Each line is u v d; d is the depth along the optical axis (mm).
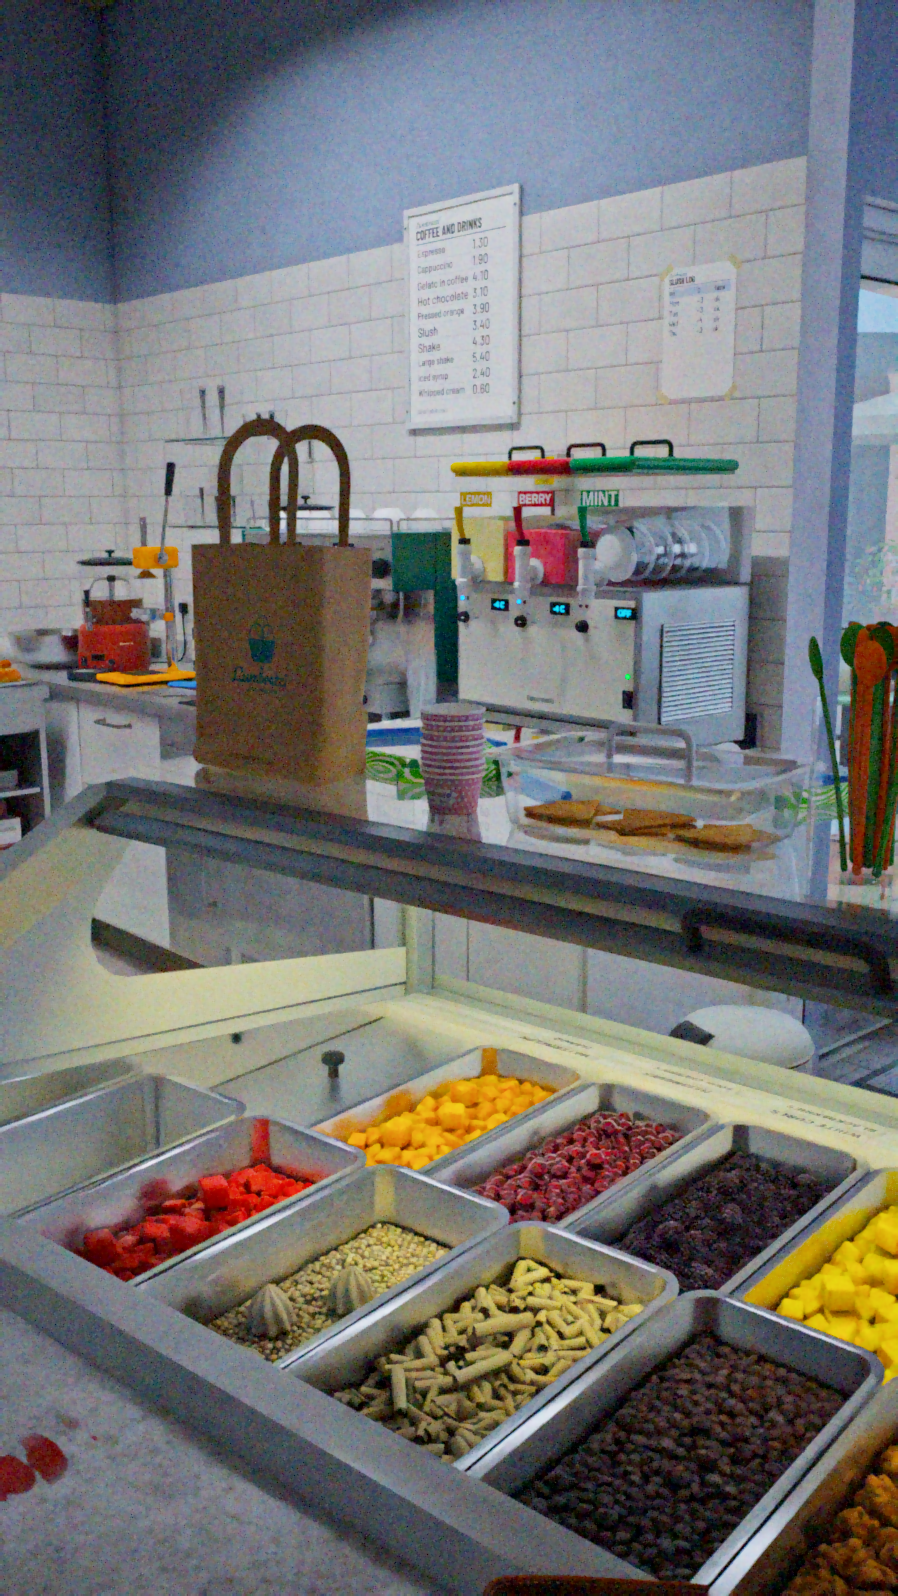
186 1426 821
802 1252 1234
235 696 1489
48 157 4921
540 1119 1494
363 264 4112
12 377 4951
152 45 4762
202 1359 878
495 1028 1740
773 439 3157
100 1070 1465
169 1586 699
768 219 3088
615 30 3324
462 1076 1657
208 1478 777
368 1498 737
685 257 3266
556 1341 1067
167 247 4865
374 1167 1291
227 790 1456
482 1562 689
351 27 4008
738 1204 1354
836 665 3364
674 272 3292
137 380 5132
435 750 1261
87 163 5020
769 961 968
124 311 5132
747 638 3215
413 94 3859
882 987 906
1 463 4970
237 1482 773
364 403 4197
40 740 4524
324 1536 733
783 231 3065
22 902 1391
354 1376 1036
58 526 5151
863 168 3138
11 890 1379
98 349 5154
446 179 3810
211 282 4698
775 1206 1346
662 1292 1108
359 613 1442
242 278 4565
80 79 4957
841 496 3272
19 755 4655
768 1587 827
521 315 3675
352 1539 730
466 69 3699
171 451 5028
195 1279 1130
